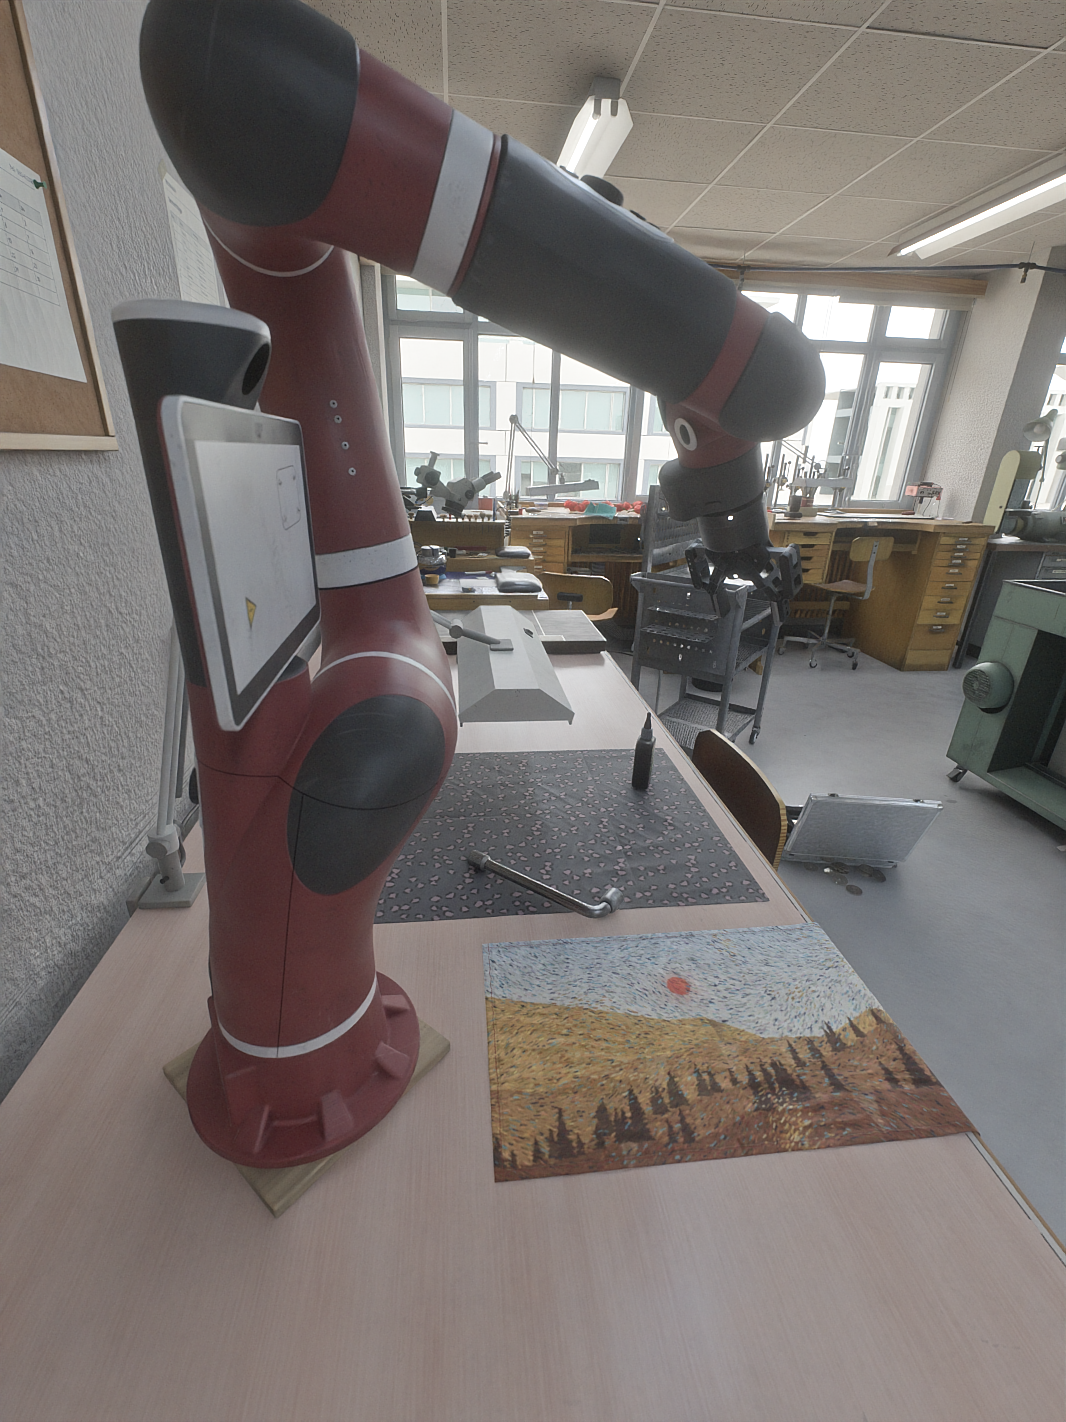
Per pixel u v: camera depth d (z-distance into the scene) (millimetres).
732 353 441
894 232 3454
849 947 1812
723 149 2597
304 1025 492
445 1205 489
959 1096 1392
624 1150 531
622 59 2025
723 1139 542
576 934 771
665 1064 608
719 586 787
